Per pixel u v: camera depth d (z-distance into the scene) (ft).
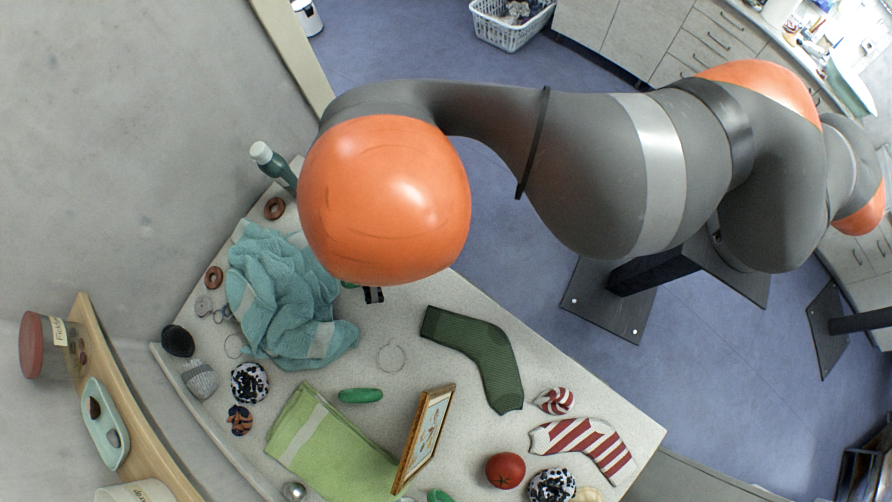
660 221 0.633
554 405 1.609
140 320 1.613
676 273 3.097
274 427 1.632
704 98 0.593
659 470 2.600
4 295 0.598
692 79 0.655
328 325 1.670
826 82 2.286
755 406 3.987
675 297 4.602
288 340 1.605
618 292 4.506
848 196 0.710
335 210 0.555
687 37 3.780
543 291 4.756
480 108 0.769
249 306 1.587
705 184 0.594
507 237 4.983
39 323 0.681
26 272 0.716
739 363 4.225
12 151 0.471
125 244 1.286
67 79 0.583
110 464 0.770
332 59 6.177
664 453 2.766
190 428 1.522
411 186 0.572
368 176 0.560
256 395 1.655
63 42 0.474
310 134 2.162
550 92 0.688
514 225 5.024
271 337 1.587
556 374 1.703
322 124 0.765
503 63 5.878
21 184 0.571
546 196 0.747
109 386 0.911
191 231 1.711
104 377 0.921
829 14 1.951
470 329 1.762
